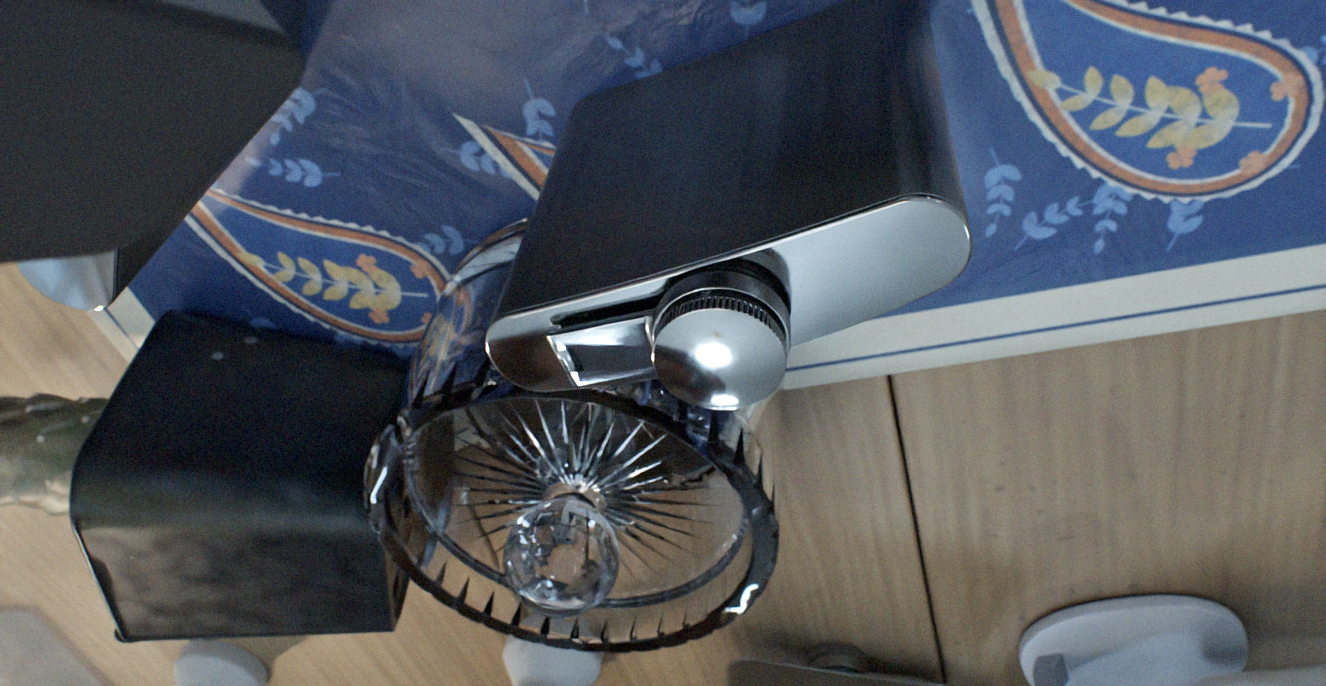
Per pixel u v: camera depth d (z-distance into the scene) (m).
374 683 0.473
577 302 0.188
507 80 0.260
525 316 0.192
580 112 0.253
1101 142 0.250
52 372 0.359
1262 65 0.232
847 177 0.177
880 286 0.176
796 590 0.384
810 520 0.357
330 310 0.321
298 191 0.292
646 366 0.191
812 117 0.200
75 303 0.206
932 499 0.341
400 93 0.267
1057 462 0.323
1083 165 0.254
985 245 0.273
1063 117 0.247
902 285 0.176
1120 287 0.276
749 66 0.232
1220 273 0.269
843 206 0.171
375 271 0.308
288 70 0.070
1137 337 0.287
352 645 0.453
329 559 0.290
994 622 0.380
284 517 0.279
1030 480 0.329
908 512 0.348
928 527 0.351
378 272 0.308
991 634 0.385
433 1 0.249
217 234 0.307
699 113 0.225
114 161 0.064
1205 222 0.260
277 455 0.284
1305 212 0.255
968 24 0.235
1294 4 0.223
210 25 0.060
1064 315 0.285
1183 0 0.225
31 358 0.356
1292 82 0.234
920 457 0.329
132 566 0.286
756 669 0.386
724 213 0.188
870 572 0.371
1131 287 0.276
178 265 0.317
